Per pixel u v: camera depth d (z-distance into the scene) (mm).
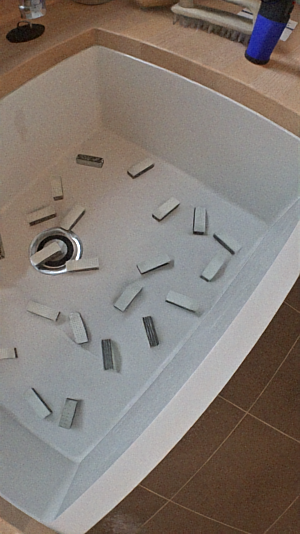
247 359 1116
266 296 301
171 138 540
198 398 265
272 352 1130
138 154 612
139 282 524
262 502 911
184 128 499
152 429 252
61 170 589
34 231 542
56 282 514
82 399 453
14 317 489
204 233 562
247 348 283
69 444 425
